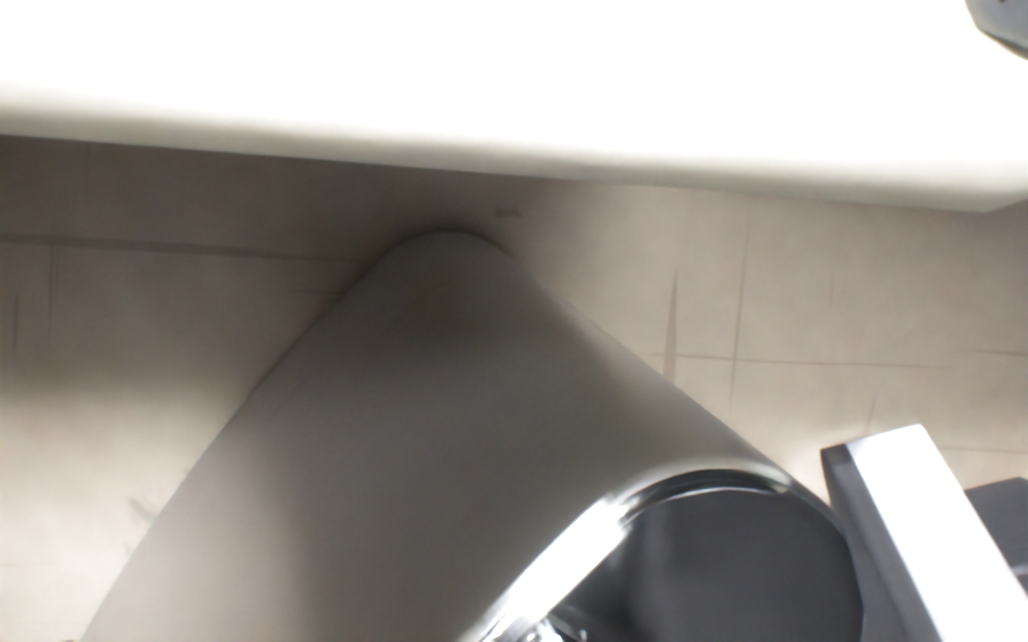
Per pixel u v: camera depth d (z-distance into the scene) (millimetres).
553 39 83
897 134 90
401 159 89
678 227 197
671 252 197
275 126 83
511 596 100
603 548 100
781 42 85
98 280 182
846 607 104
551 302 150
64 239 181
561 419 115
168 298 185
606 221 195
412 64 82
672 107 86
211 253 185
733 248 199
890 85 88
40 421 184
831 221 201
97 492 187
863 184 93
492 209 191
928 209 204
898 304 206
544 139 86
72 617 189
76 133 85
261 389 184
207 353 187
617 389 117
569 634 100
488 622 100
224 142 86
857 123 89
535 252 193
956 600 84
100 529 188
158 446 188
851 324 205
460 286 159
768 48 85
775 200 199
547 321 140
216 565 152
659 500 100
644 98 85
